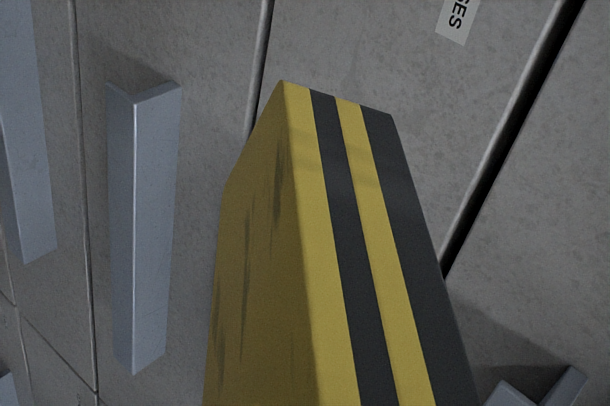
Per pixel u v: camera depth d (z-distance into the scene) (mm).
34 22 338
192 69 267
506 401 194
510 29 170
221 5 239
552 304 199
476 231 206
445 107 194
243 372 57
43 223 430
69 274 461
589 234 181
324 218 54
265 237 60
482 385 234
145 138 277
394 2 190
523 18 167
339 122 66
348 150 63
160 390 441
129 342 373
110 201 312
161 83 286
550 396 194
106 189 365
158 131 281
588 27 157
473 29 177
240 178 74
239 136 265
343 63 213
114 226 321
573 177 176
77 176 383
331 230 53
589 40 158
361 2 198
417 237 57
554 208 184
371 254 53
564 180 179
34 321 566
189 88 274
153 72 286
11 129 367
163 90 272
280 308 52
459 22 179
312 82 225
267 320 54
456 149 198
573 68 164
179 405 430
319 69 221
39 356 604
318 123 64
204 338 364
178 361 401
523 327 210
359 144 64
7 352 678
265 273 57
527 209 190
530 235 193
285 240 54
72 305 485
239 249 67
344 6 203
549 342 206
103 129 338
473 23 177
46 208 425
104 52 306
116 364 476
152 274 344
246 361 56
